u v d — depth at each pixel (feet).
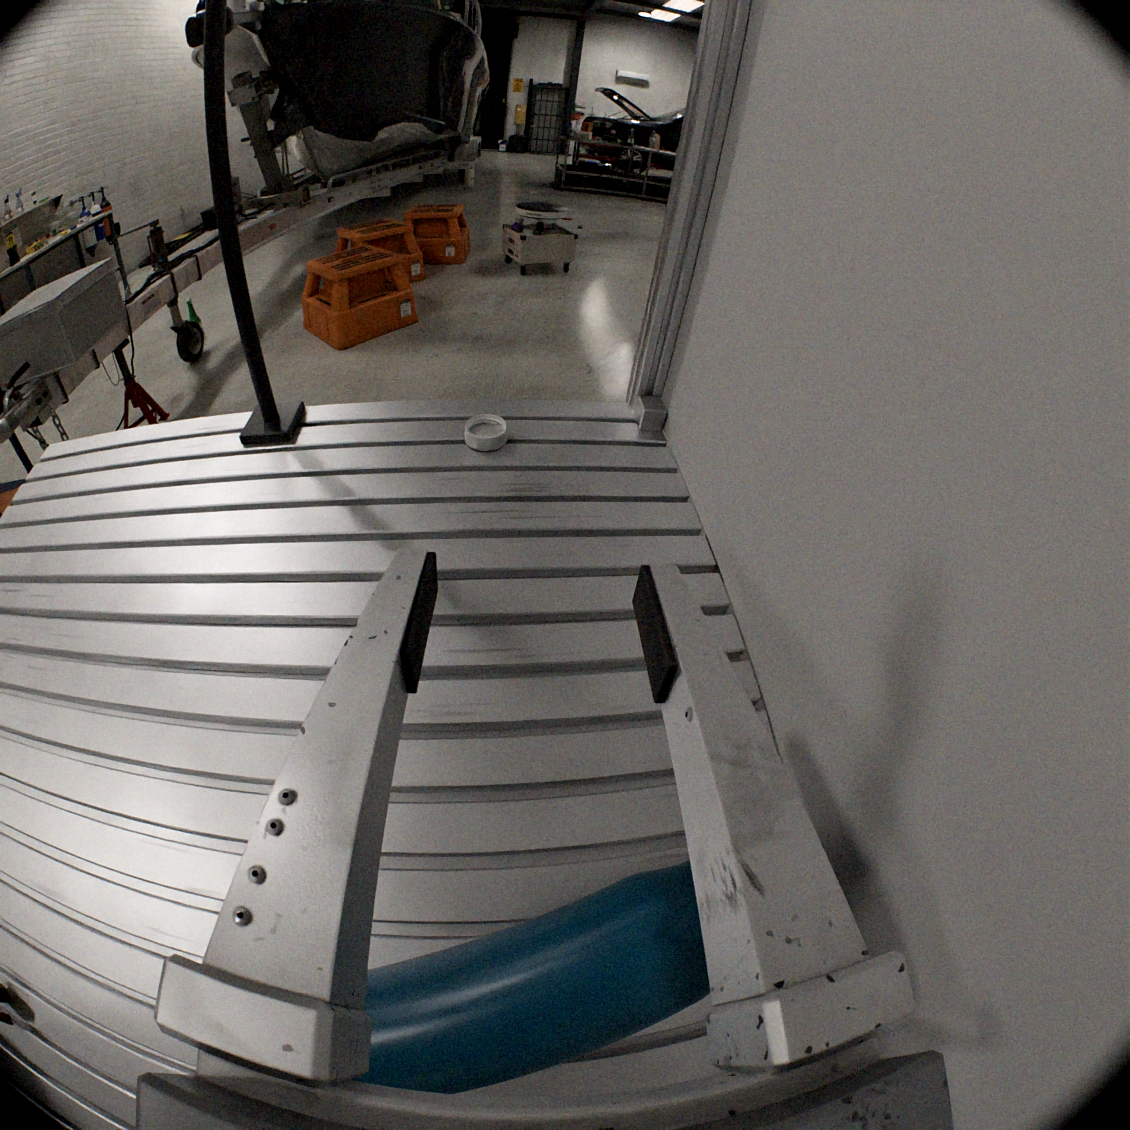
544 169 25.360
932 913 0.466
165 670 0.960
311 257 10.553
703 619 0.333
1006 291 0.381
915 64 0.342
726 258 1.115
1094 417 0.296
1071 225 0.245
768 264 0.931
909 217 0.507
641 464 1.556
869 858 0.642
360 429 1.542
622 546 1.321
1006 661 0.441
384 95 8.367
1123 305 0.216
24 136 3.542
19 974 0.295
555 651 1.099
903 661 0.637
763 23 0.633
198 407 5.908
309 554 1.195
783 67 0.649
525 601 1.178
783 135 0.745
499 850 0.810
